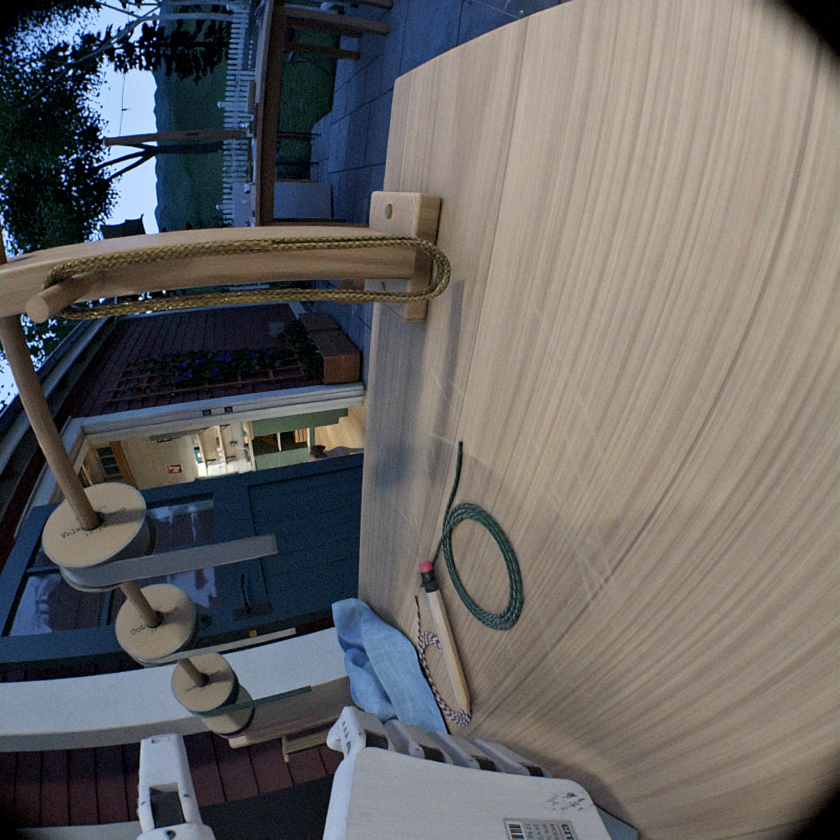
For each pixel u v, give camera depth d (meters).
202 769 0.757
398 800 0.069
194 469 5.143
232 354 2.991
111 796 0.599
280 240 0.112
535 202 0.103
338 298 0.126
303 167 3.748
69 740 0.433
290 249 0.113
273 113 1.690
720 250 0.059
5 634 0.745
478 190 0.126
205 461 5.030
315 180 3.369
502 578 0.150
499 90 0.102
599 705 0.102
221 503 1.496
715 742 0.062
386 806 0.066
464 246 0.141
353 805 0.064
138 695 0.527
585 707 0.108
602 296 0.089
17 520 1.301
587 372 0.099
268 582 1.179
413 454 0.215
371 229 0.188
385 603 0.317
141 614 0.231
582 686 0.110
